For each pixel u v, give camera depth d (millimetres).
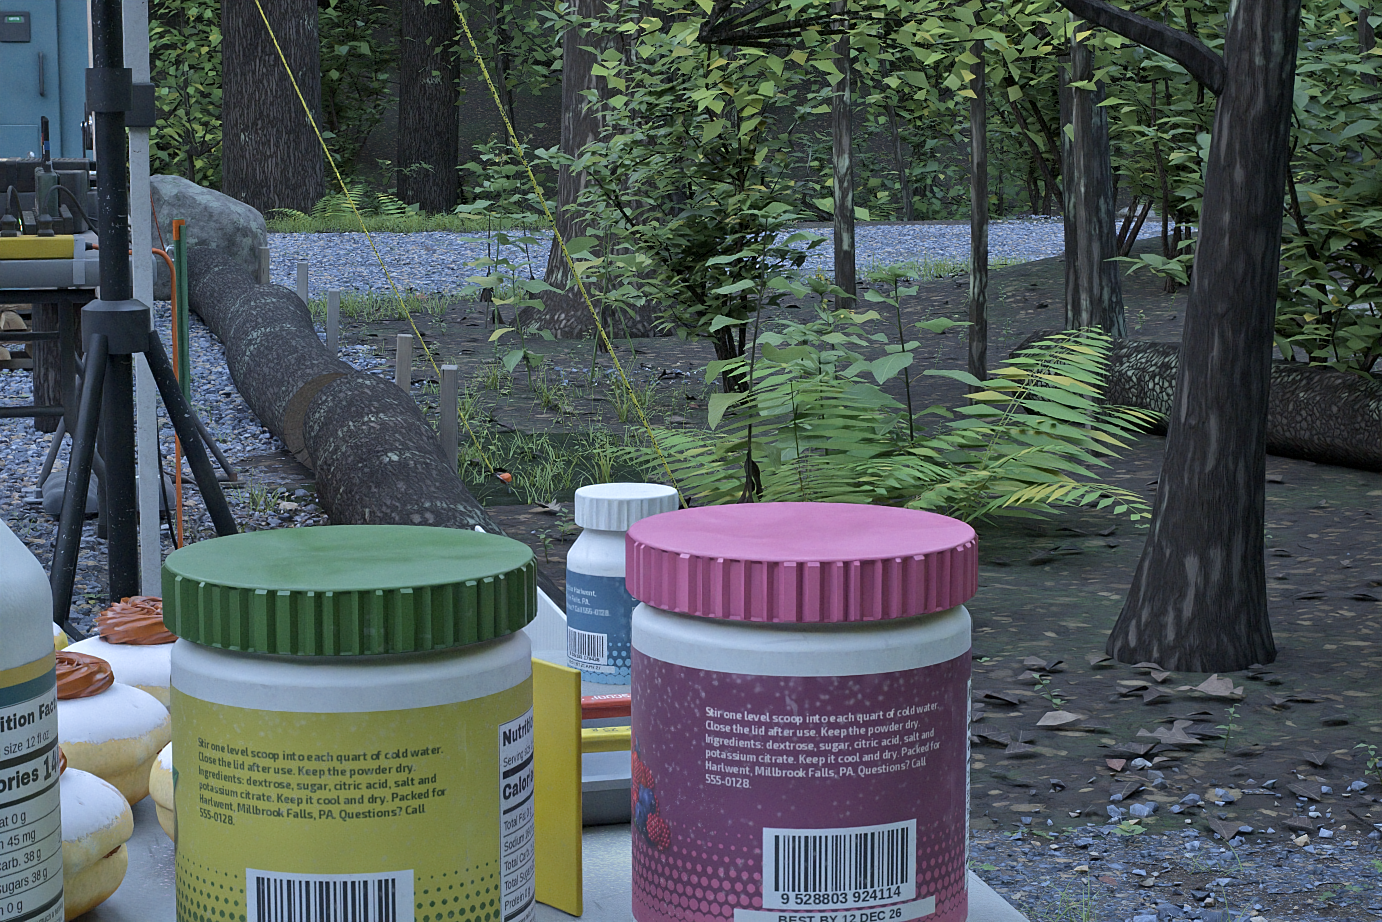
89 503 6408
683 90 8981
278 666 828
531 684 878
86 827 935
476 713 843
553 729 970
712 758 885
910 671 883
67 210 4903
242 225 12864
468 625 834
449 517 4738
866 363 6324
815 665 873
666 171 8651
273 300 9065
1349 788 4029
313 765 825
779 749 877
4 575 825
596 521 1288
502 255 16062
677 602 888
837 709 875
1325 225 6612
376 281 14042
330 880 830
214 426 8185
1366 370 6911
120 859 958
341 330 11251
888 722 881
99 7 3129
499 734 852
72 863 926
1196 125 7602
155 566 3633
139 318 3174
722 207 8505
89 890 942
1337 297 6615
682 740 892
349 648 821
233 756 834
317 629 819
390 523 4874
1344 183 6950
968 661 914
